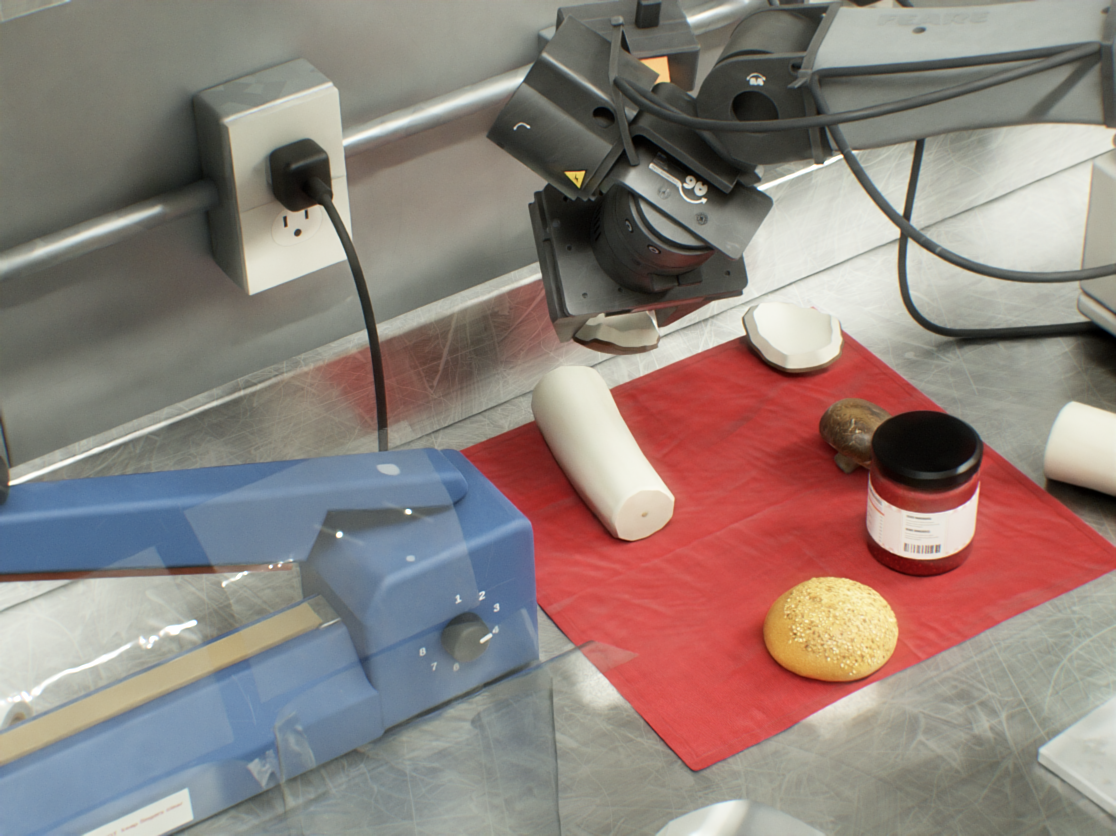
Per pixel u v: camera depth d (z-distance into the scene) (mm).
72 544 1218
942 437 1451
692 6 1590
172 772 1305
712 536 1511
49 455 1454
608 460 1503
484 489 1375
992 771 1347
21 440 1468
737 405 1615
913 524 1447
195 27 1390
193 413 1484
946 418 1466
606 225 1283
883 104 1048
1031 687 1398
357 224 1528
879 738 1371
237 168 1398
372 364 1423
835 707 1392
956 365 1642
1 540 1192
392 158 1517
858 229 1733
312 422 1540
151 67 1387
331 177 1439
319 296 1540
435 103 1489
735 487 1548
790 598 1417
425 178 1540
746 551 1499
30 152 1371
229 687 1323
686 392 1628
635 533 1503
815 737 1373
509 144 1234
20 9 1013
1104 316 1638
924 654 1421
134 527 1235
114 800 1291
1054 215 1782
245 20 1406
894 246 1757
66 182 1394
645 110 1128
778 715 1386
